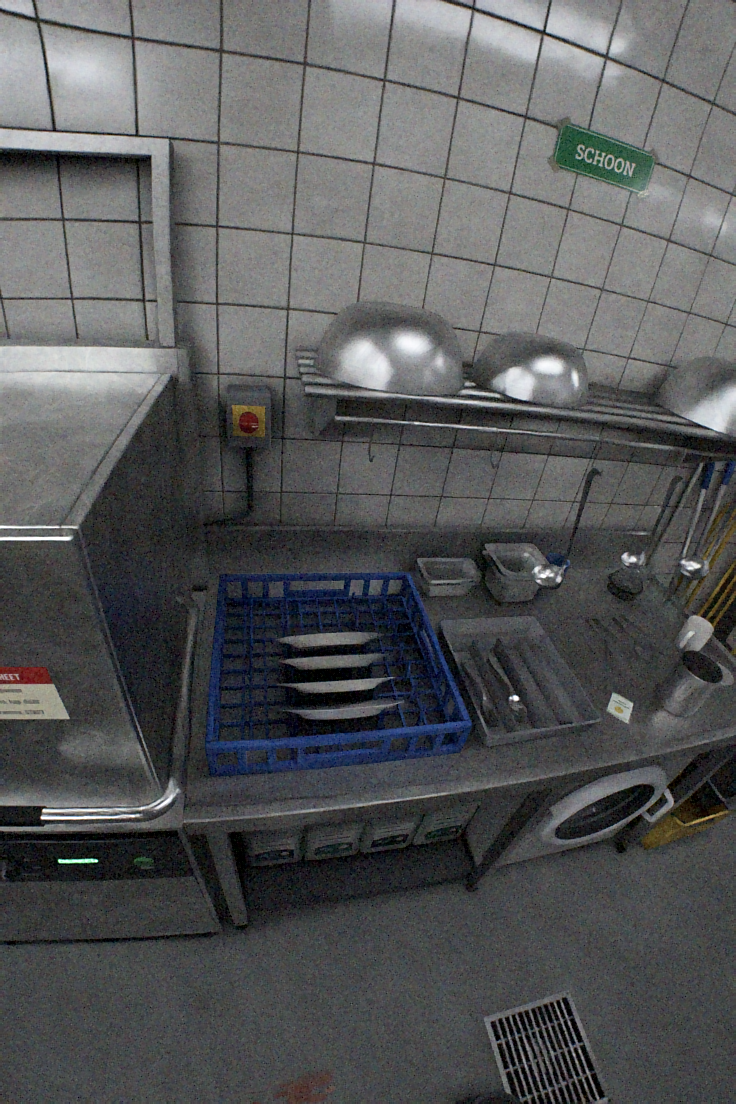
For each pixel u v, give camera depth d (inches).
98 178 29.22
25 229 29.93
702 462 56.00
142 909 37.83
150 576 29.49
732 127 33.81
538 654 47.45
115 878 32.13
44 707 21.88
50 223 30.15
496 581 52.99
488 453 50.05
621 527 60.71
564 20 28.04
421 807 33.56
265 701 37.71
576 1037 45.27
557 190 35.51
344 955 50.29
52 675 20.73
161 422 32.40
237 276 35.51
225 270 35.05
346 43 27.21
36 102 25.62
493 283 39.55
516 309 41.30
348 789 33.14
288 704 37.80
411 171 33.20
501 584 52.17
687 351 46.83
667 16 28.66
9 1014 39.10
